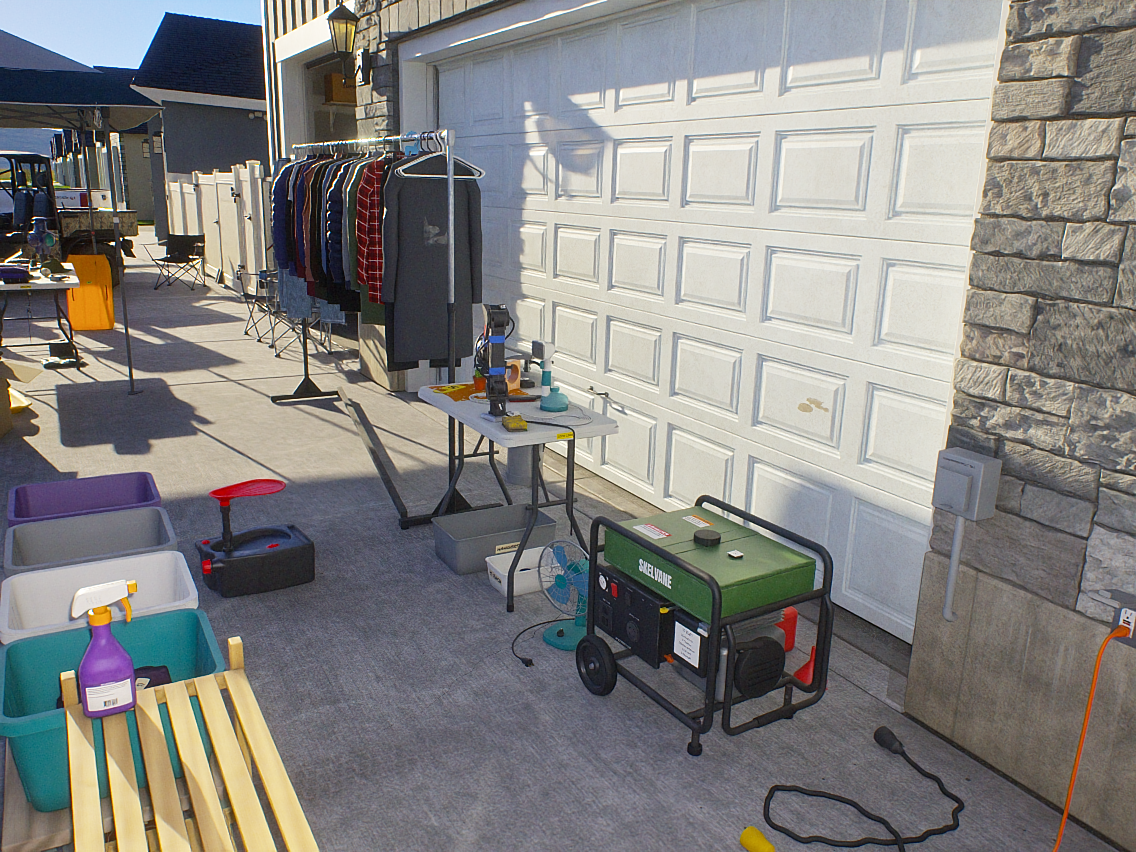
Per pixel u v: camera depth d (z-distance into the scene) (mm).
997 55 2547
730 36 3864
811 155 3532
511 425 3309
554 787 2524
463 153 6388
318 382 7416
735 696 2701
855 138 3341
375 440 5820
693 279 4258
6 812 1722
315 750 2657
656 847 2307
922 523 3250
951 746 2768
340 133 10647
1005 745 2617
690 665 2653
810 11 3461
